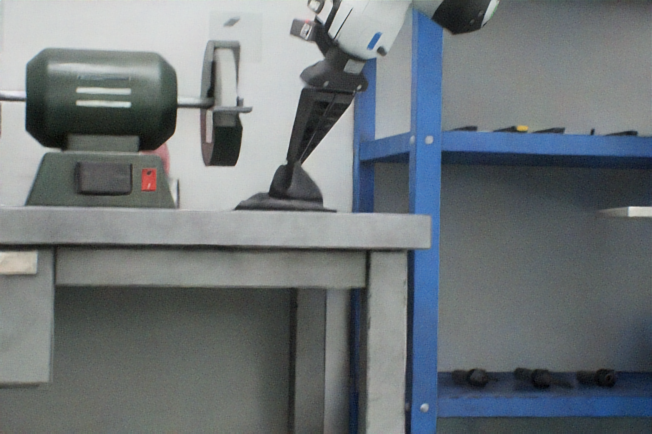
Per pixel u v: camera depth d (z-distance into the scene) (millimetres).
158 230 1937
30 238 1906
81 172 2043
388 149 2380
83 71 2108
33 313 1926
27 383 1926
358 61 2019
